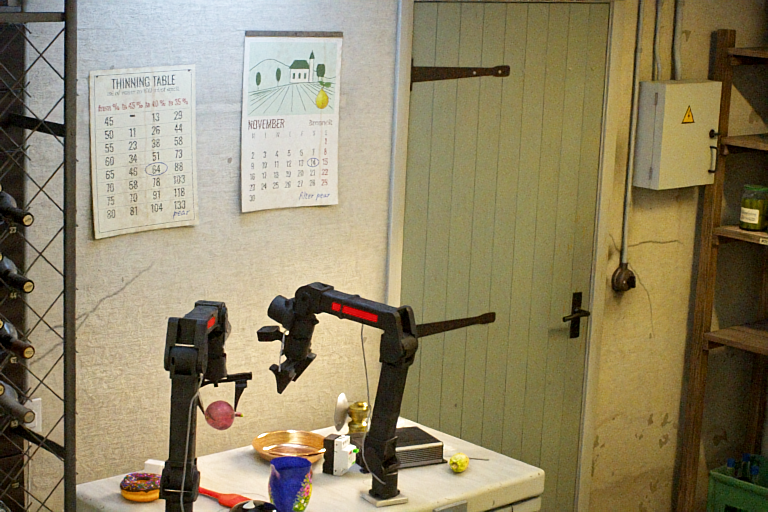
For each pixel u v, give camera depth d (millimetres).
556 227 4829
